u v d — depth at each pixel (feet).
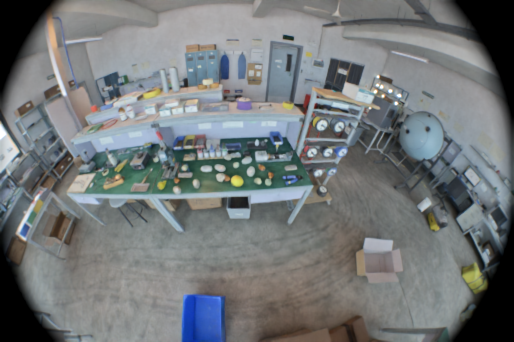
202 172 3.863
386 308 2.589
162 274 3.690
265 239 5.042
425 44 3.020
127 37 7.283
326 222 5.572
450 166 6.082
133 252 3.993
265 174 3.934
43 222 3.036
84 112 3.551
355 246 4.691
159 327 2.349
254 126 4.966
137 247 4.176
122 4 3.062
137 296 2.890
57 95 4.664
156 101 3.958
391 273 3.199
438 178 7.348
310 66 12.420
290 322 2.908
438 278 2.499
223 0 6.797
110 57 7.920
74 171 6.479
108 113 3.685
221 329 2.311
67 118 2.695
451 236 3.795
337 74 11.285
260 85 13.670
